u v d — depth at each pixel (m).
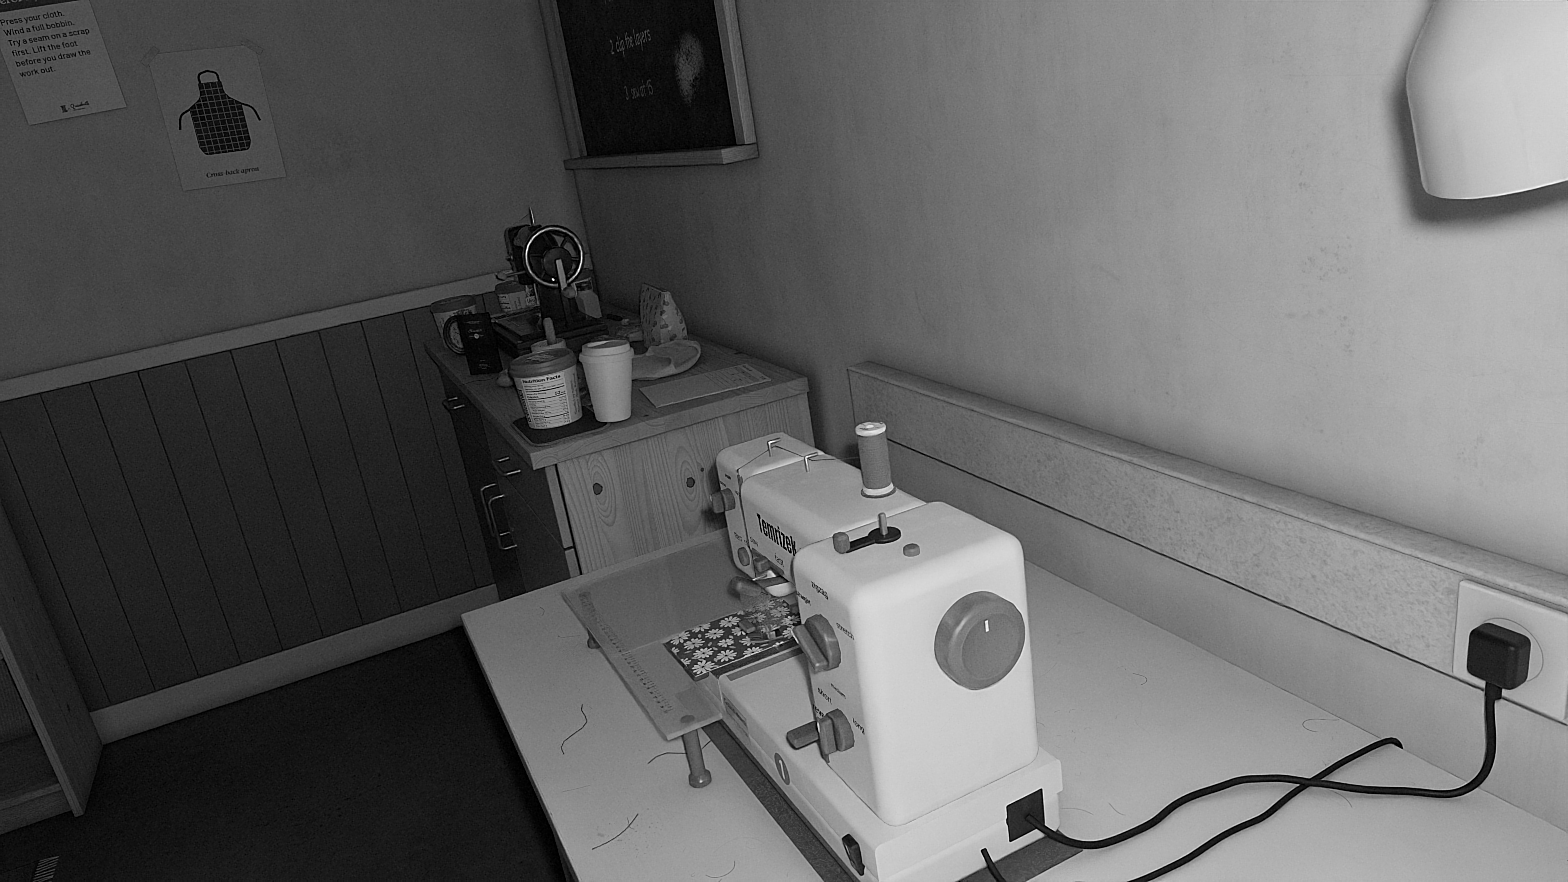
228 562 2.735
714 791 0.947
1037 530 1.349
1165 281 1.031
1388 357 0.834
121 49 2.388
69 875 2.178
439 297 2.815
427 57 2.680
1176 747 0.904
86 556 2.584
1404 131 0.770
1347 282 0.849
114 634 2.651
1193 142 0.952
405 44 2.650
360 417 2.800
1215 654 1.110
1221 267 0.963
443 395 2.883
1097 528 1.235
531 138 2.839
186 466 2.640
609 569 1.457
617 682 1.159
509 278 2.885
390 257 2.751
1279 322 0.921
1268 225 0.904
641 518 1.750
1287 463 0.955
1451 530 0.824
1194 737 0.913
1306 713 0.919
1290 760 0.864
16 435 2.460
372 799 2.287
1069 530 1.286
